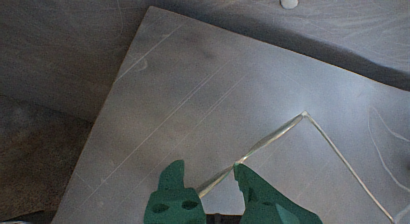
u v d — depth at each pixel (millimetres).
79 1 256
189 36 213
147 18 212
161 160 175
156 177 171
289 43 234
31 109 1025
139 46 202
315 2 180
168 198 83
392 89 230
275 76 213
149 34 207
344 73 226
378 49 207
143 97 189
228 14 219
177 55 205
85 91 602
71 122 1035
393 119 219
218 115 193
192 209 77
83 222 155
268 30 225
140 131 180
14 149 966
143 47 202
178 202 80
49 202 924
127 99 186
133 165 171
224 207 172
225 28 239
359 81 226
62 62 449
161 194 88
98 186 163
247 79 208
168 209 76
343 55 228
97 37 323
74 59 419
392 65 221
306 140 198
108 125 178
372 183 195
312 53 239
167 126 184
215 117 192
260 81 209
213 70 206
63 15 291
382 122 216
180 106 191
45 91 731
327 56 236
